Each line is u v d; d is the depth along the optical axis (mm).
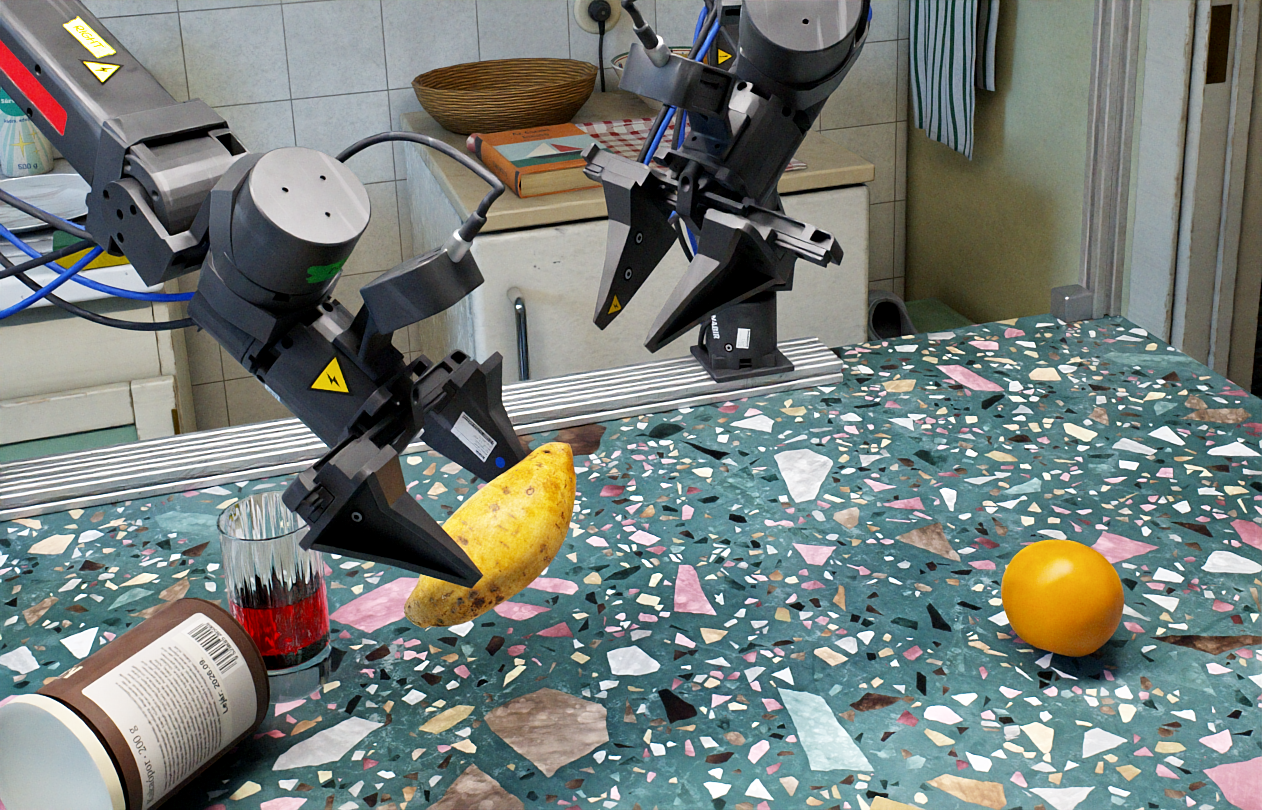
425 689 849
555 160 1857
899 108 2591
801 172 1893
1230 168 1871
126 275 1683
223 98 2208
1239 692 825
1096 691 830
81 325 1721
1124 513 1017
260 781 777
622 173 806
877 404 1194
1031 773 766
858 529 1007
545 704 832
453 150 709
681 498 1055
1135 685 834
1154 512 1018
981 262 2420
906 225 2667
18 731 716
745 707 825
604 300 786
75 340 1723
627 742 799
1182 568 949
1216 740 787
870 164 1921
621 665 866
